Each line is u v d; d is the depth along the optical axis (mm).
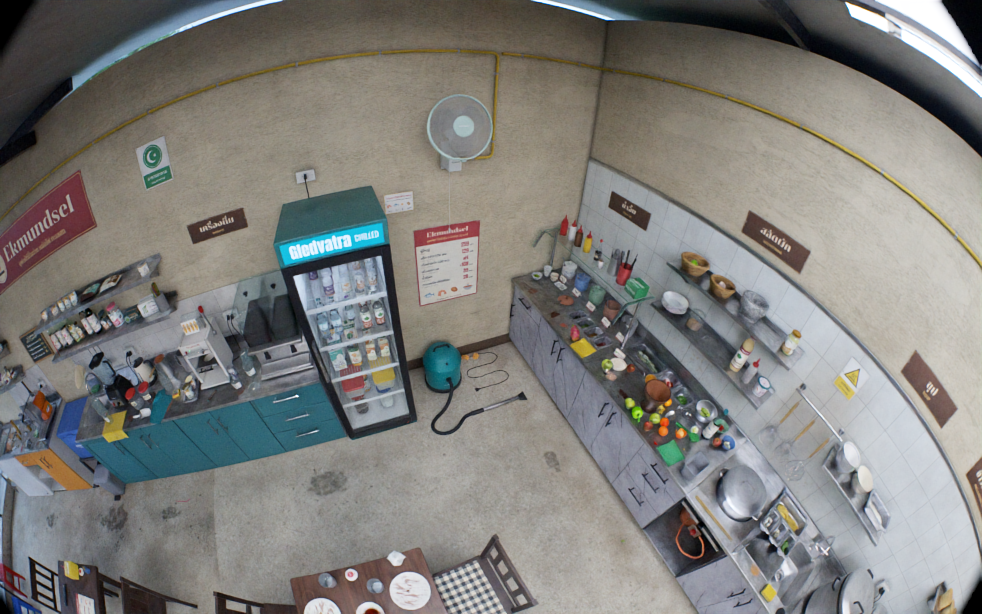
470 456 2721
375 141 1941
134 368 1726
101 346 1617
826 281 1170
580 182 2808
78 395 1615
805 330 1338
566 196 2847
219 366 2082
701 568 1563
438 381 3047
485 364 3496
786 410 1504
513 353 3638
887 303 833
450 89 1905
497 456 2732
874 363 930
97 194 1102
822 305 1211
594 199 2769
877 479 847
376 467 2577
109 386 1544
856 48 482
